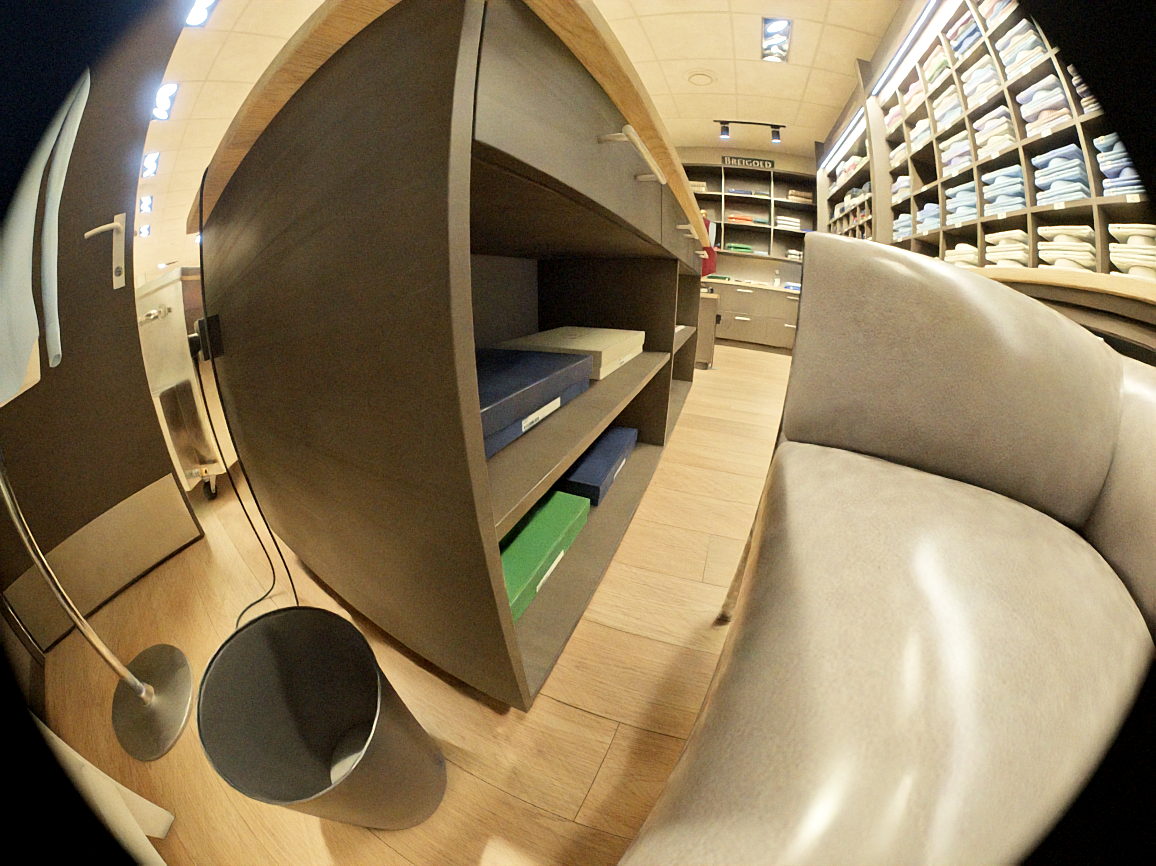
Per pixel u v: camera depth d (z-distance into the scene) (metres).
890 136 0.940
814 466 0.326
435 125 0.136
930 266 0.242
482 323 0.881
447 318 0.182
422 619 0.372
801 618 0.168
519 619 0.527
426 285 0.179
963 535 0.141
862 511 0.220
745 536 0.882
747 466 1.247
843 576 0.173
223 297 0.357
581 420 0.501
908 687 0.083
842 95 1.349
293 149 0.182
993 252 0.486
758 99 1.878
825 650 0.133
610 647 0.594
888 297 0.276
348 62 0.128
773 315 3.540
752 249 3.690
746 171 3.145
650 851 0.081
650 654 0.575
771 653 0.162
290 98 0.160
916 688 0.080
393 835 0.220
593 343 0.756
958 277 0.218
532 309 1.095
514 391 0.422
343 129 0.156
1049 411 0.134
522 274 1.000
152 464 0.517
